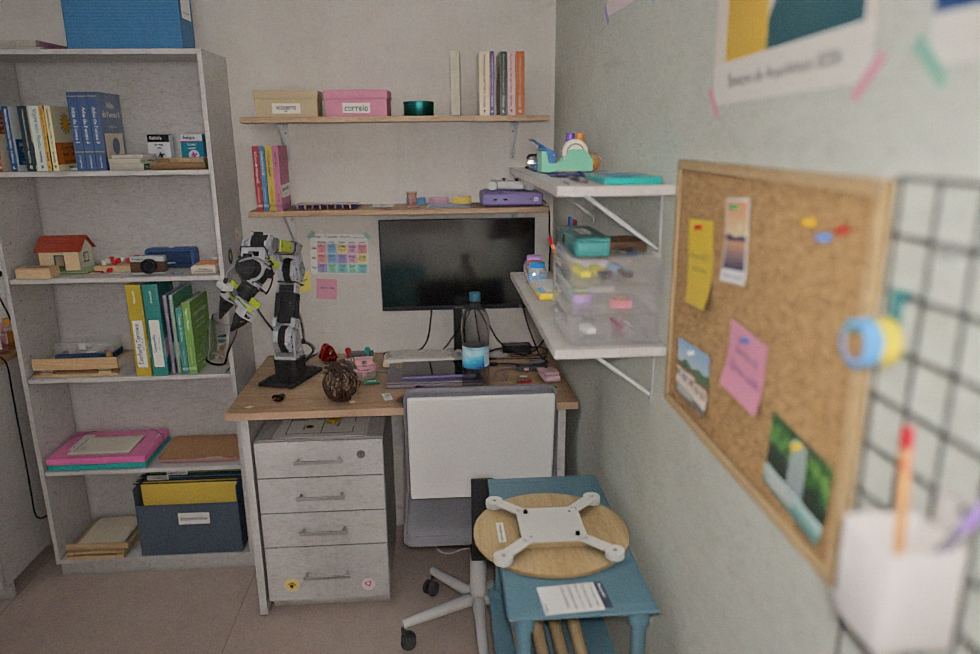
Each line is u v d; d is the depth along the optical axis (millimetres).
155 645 2279
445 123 2577
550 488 1810
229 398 2763
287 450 2272
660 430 1440
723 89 1080
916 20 647
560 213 2523
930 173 635
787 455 893
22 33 2405
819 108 815
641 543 1602
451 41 2507
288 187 2517
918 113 648
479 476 1930
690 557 1284
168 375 2464
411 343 2779
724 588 1131
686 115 1243
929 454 646
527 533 1555
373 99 2367
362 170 2599
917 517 618
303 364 2481
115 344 2678
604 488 1954
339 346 2762
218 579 2617
